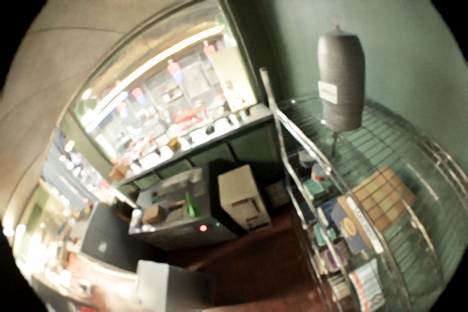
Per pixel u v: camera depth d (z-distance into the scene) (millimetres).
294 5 511
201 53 4807
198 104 4331
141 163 1380
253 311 962
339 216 407
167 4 604
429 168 196
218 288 1281
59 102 599
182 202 1411
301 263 1242
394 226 399
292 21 640
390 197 295
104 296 1098
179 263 1663
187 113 4334
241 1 749
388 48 217
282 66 1179
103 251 888
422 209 223
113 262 928
